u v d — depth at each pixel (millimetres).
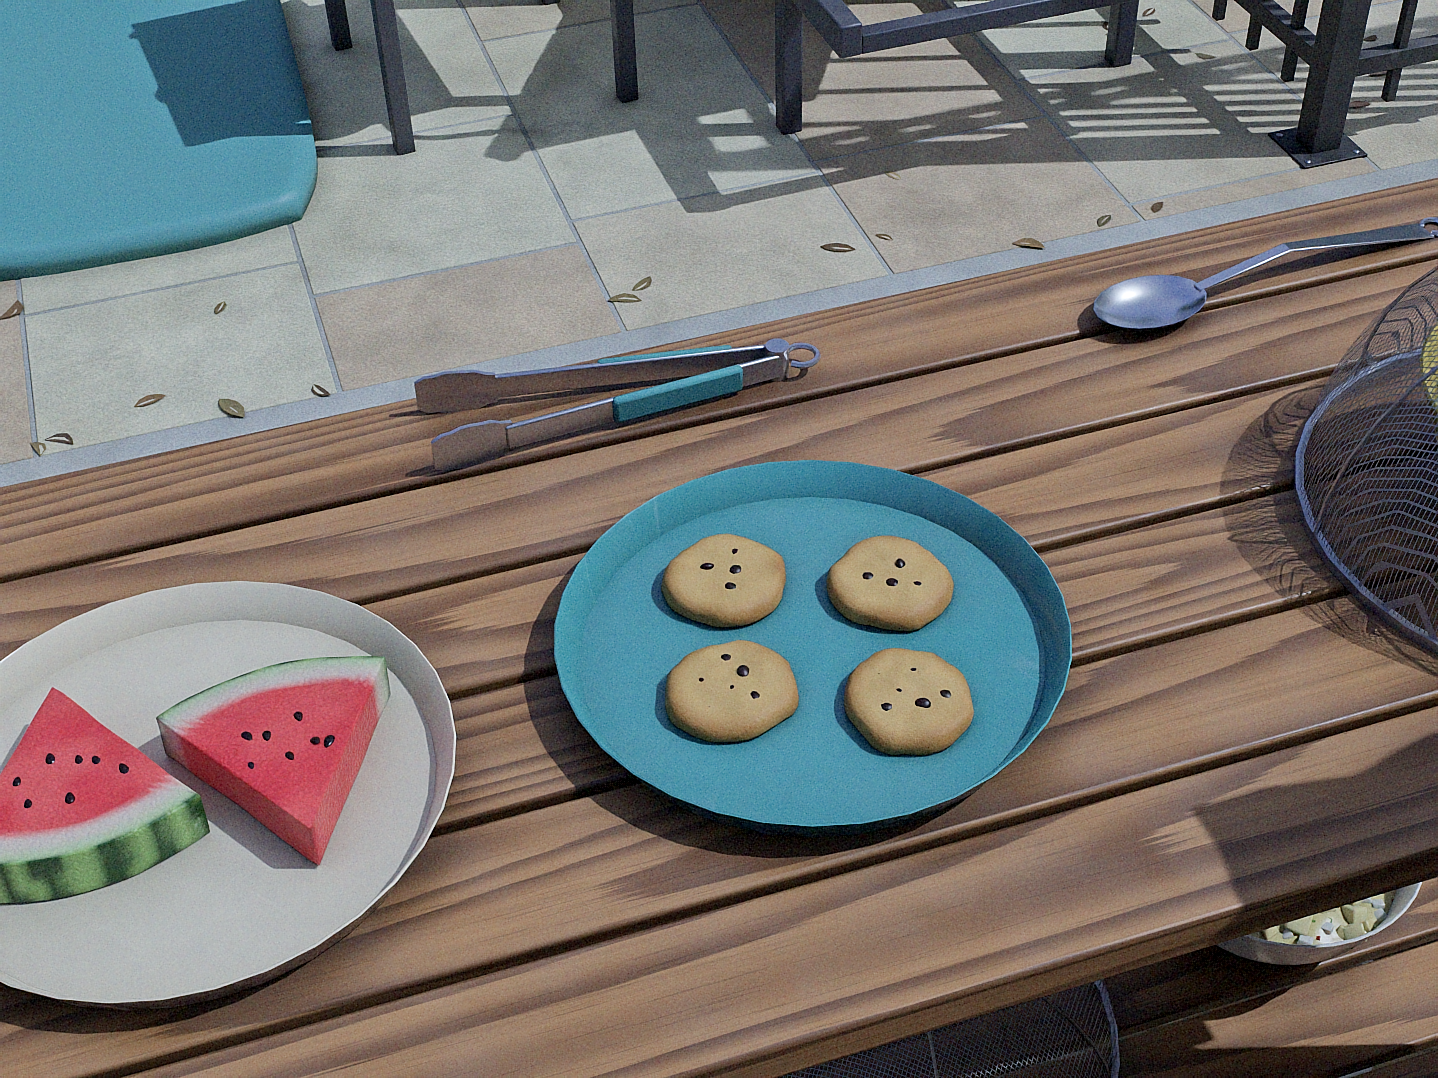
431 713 1062
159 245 2854
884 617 1101
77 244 2819
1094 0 2828
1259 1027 1493
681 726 1051
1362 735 1048
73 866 970
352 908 973
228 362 2664
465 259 2837
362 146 3083
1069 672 1088
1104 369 1294
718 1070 910
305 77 3254
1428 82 3142
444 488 1221
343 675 1052
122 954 956
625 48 3101
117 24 3325
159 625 1125
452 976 953
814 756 1039
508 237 2877
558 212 2924
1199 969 1533
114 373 2653
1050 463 1223
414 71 3260
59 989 941
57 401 2610
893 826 1004
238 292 2789
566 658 1083
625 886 986
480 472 1239
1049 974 948
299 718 1027
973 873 986
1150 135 3044
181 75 3186
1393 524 1172
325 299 2771
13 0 3403
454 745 1026
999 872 986
